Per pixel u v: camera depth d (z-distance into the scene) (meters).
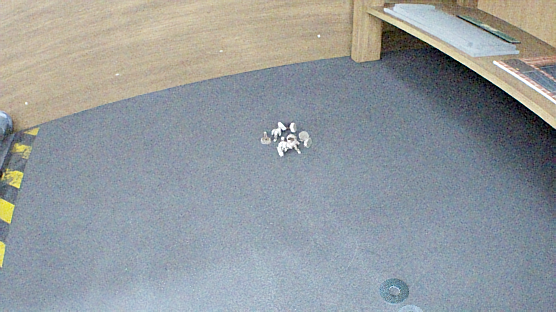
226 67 1.052
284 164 0.731
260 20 1.001
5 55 0.749
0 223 0.593
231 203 0.648
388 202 0.638
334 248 0.563
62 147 0.807
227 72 1.063
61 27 0.788
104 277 0.515
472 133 0.808
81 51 0.853
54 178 0.711
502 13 1.051
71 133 0.857
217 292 0.503
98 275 0.517
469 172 0.695
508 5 1.009
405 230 0.585
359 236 0.580
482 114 0.880
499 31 0.898
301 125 0.840
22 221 0.603
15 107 0.846
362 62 1.130
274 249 0.565
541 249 0.518
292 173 0.708
